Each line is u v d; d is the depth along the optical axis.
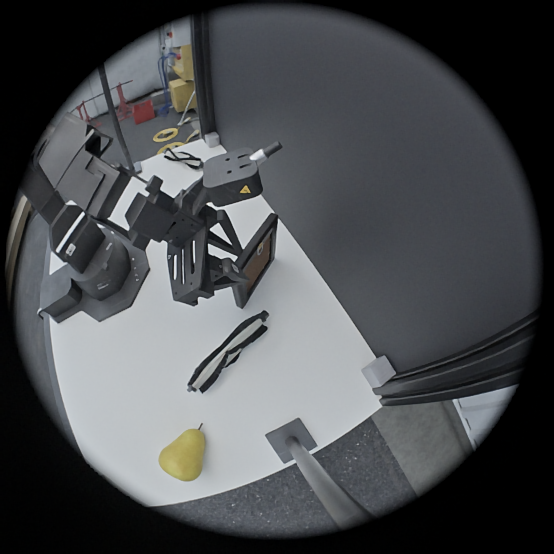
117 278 0.388
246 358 0.368
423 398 0.220
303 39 0.186
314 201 0.362
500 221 0.116
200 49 0.397
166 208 0.195
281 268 0.454
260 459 0.283
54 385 0.290
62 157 0.131
